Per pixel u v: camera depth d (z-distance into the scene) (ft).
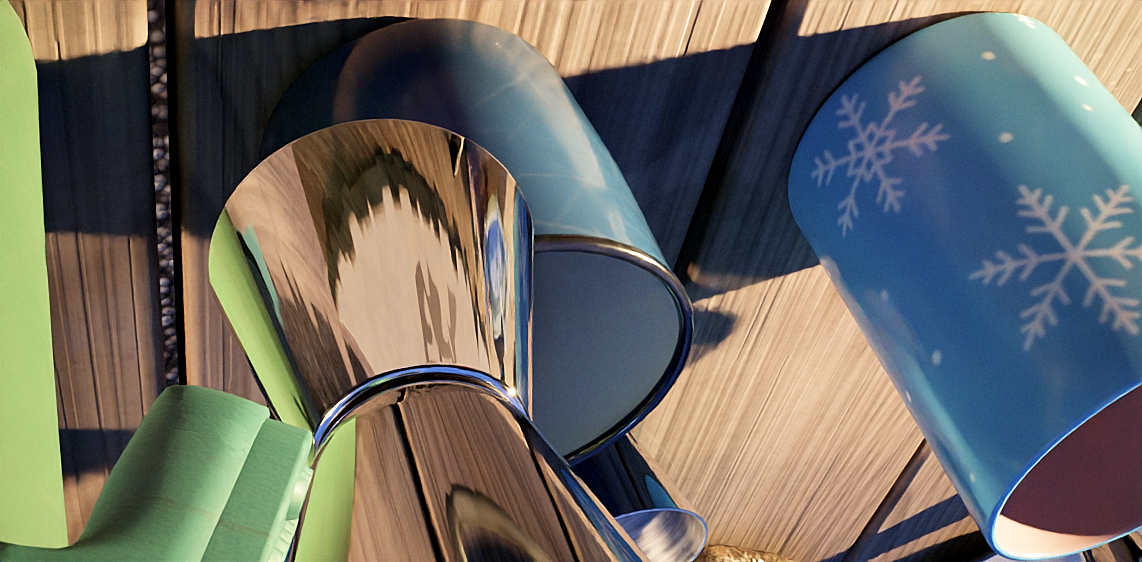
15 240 0.666
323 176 0.446
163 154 4.060
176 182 1.040
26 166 0.728
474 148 0.479
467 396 0.378
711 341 1.388
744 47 1.073
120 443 1.197
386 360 0.392
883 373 1.565
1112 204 0.963
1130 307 0.906
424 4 0.935
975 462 0.978
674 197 1.191
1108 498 1.135
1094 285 0.926
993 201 0.997
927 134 1.056
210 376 1.170
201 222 1.024
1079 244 0.947
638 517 1.139
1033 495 1.136
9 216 0.670
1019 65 1.071
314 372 0.402
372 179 0.443
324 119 0.879
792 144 1.185
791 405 1.550
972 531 2.067
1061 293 0.935
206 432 0.250
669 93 1.086
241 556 0.221
